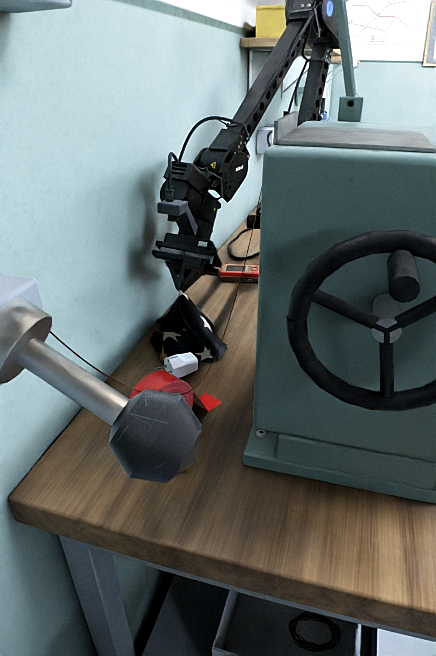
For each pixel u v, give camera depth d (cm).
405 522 48.8
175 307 81.3
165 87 78.3
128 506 51.1
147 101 72.7
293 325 39.0
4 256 47.2
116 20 60.4
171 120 82.8
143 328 84.0
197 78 92.0
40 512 51.2
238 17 112.5
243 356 77.8
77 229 59.4
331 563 44.8
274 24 114.1
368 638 98.3
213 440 60.3
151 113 74.7
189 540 47.3
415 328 41.5
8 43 42.9
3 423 50.5
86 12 53.8
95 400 13.7
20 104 46.0
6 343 12.8
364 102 400.4
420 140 39.9
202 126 98.9
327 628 100.5
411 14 358.3
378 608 42.1
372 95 395.9
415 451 48.0
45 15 47.2
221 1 98.9
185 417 13.6
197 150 98.0
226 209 126.5
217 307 93.7
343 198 37.9
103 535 49.6
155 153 78.4
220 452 58.4
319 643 97.7
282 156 37.8
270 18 113.7
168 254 76.1
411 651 95.8
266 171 38.8
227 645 97.7
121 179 68.5
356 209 38.0
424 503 50.9
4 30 42.1
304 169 37.7
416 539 46.9
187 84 87.5
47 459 57.3
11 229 47.6
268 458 54.8
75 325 62.1
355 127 52.2
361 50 381.7
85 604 66.3
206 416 64.5
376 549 46.0
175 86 82.2
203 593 108.6
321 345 45.2
